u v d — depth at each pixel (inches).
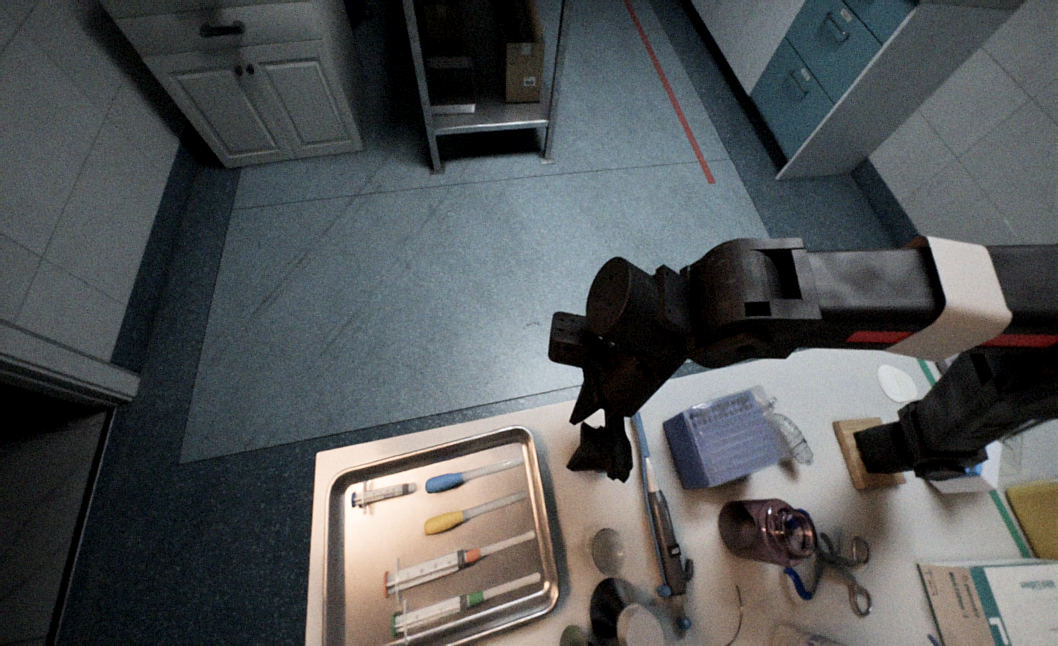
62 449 47.63
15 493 44.99
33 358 38.97
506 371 58.06
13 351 37.12
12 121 38.97
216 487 47.80
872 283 8.66
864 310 8.47
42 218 41.49
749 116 90.23
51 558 42.74
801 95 73.38
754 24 82.79
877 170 79.74
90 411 49.91
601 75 91.74
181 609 42.26
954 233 67.31
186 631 41.49
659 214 74.45
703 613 17.13
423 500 17.98
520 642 16.09
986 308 7.66
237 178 68.67
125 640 40.51
